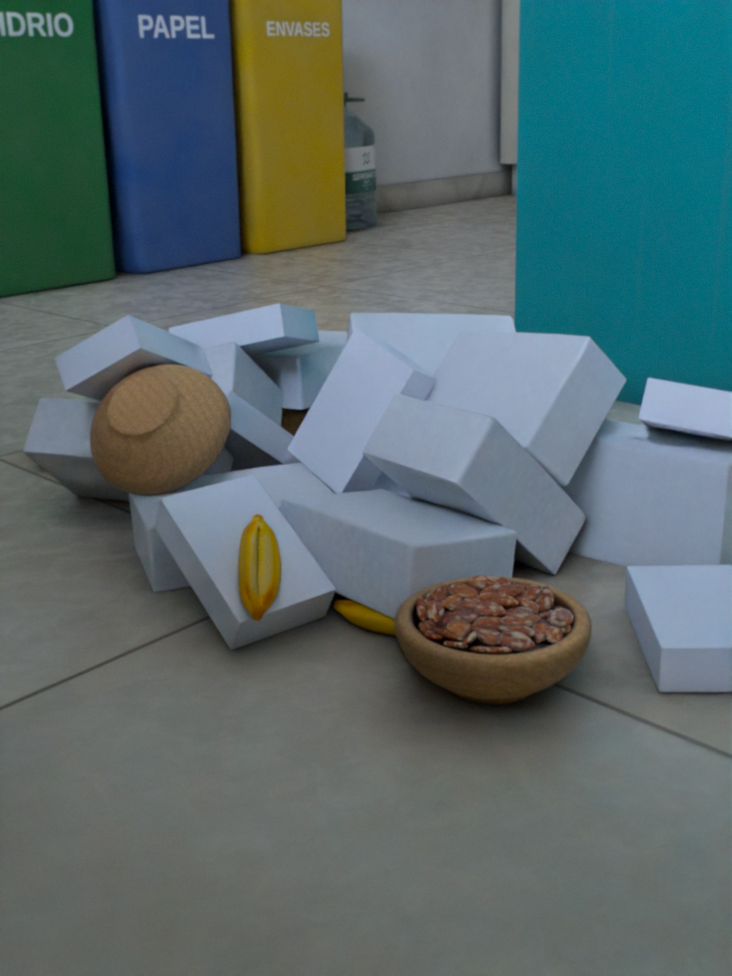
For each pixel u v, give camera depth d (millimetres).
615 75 1135
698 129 1088
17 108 1930
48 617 768
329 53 2413
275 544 726
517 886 497
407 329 953
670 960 453
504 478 738
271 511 771
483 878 503
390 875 507
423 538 700
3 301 1961
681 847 519
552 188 1223
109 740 619
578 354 767
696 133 1091
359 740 612
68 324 1747
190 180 2227
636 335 1199
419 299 1859
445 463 721
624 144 1148
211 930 477
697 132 1090
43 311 1858
